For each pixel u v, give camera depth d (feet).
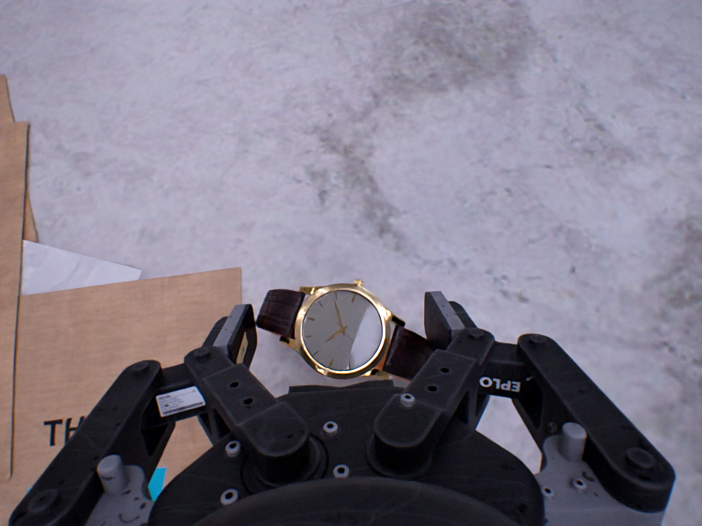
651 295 0.704
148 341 0.710
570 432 0.294
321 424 0.322
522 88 0.847
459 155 0.804
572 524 0.265
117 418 0.339
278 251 0.757
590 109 0.825
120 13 0.960
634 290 0.708
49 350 0.702
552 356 0.387
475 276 0.727
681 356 0.671
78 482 0.277
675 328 0.685
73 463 0.294
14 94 0.898
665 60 0.855
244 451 0.300
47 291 0.744
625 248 0.732
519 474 0.266
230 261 0.755
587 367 0.671
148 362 0.421
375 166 0.804
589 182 0.775
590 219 0.751
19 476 0.641
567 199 0.766
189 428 0.660
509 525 0.173
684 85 0.833
